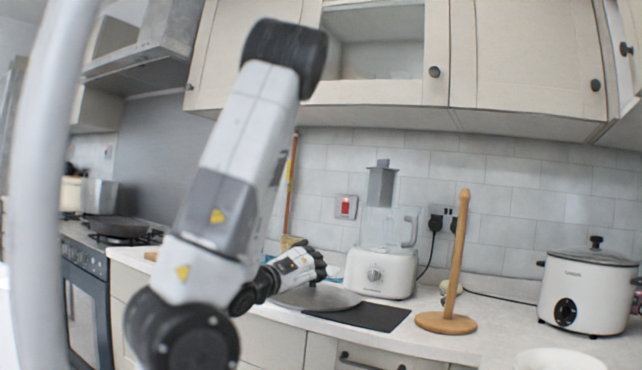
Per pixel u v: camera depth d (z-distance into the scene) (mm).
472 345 667
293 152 1518
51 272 236
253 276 604
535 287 1086
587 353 567
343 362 726
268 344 858
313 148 1511
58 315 242
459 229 793
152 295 401
